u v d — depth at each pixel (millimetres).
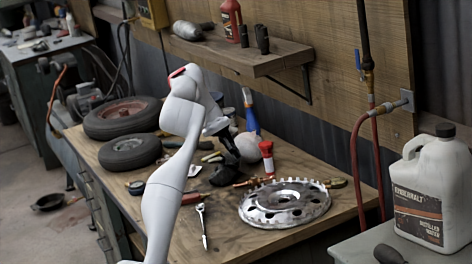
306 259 2009
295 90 2330
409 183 1540
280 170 2288
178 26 2523
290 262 1984
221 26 2641
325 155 2536
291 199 2031
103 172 2545
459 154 1462
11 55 4950
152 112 2868
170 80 1886
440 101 1848
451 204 1479
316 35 2083
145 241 2061
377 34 1791
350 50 1936
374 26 1791
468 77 1696
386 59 1790
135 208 2207
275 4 2262
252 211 1991
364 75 1798
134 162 2481
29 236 4084
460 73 1727
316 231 1923
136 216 2152
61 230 4089
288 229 1909
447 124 1479
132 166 2486
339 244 1659
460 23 1653
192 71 1898
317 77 2162
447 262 1502
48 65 4237
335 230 2030
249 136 2344
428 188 1492
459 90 1761
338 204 1994
